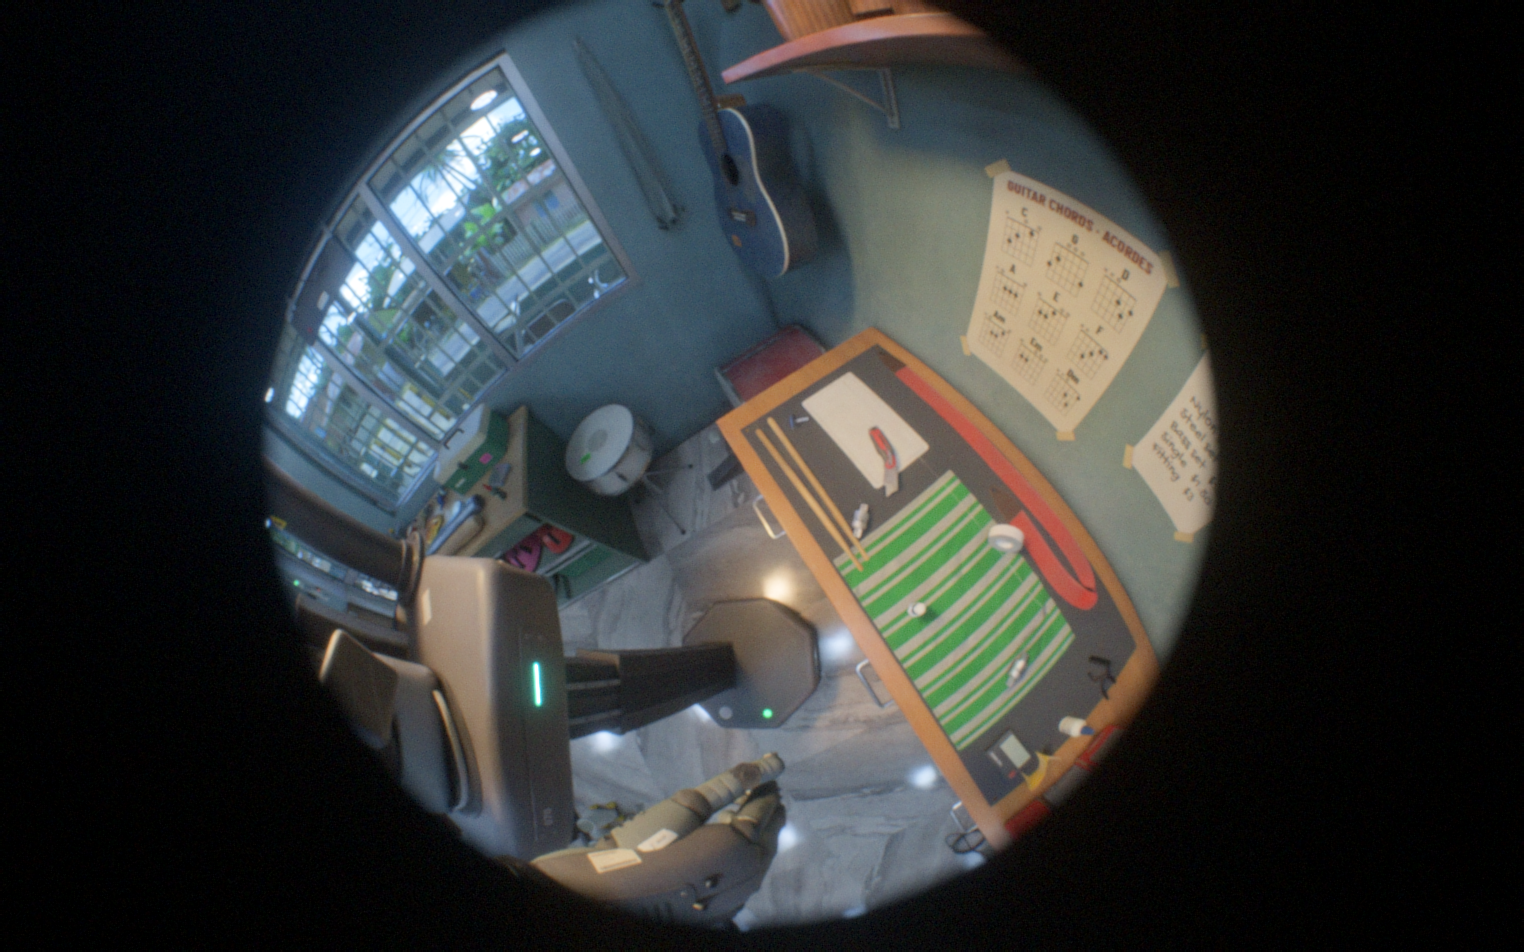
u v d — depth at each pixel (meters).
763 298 1.443
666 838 0.059
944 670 0.395
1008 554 0.450
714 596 1.380
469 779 0.079
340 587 1.033
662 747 1.030
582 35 0.305
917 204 0.435
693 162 0.852
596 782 0.943
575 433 1.276
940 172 0.336
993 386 0.544
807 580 1.296
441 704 0.107
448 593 0.169
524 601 0.186
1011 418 0.532
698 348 1.486
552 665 0.177
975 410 0.623
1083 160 0.107
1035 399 0.441
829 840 0.592
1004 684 0.331
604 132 0.641
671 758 0.991
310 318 0.316
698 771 0.933
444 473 0.915
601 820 0.684
